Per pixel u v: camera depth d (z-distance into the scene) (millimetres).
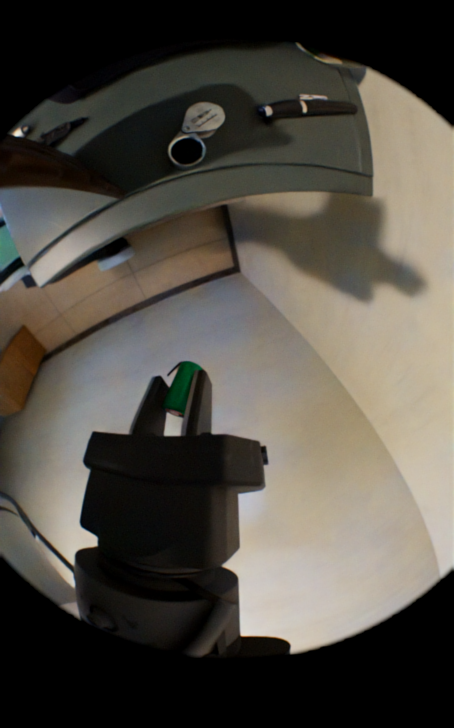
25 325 745
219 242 959
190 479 64
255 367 556
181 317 822
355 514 228
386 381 285
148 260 893
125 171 79
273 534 248
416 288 167
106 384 628
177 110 52
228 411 475
